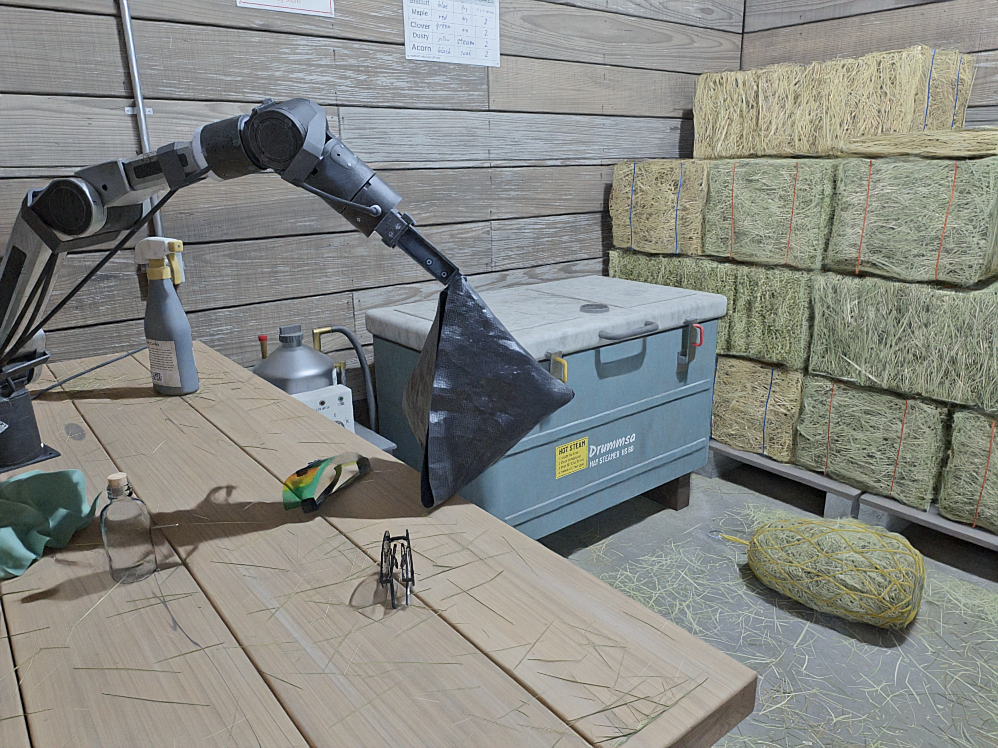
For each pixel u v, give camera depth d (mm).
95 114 1855
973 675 1740
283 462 912
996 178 1927
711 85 3005
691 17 3192
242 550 706
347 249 2386
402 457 2248
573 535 2416
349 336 2113
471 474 806
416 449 2166
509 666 538
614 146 3065
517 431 805
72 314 1921
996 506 2069
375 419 2176
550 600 618
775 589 2061
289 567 675
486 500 1937
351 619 597
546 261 2963
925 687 1699
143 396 1183
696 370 2397
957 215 2016
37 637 579
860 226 2228
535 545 706
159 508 795
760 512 2550
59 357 1925
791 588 1959
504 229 2787
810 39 3196
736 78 2926
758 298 2549
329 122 2252
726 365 2713
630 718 486
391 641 569
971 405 2089
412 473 874
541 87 2749
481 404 791
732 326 2653
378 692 514
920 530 2415
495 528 740
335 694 513
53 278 854
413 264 2560
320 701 506
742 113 2945
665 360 2276
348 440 981
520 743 467
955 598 2043
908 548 1869
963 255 2019
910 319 2160
